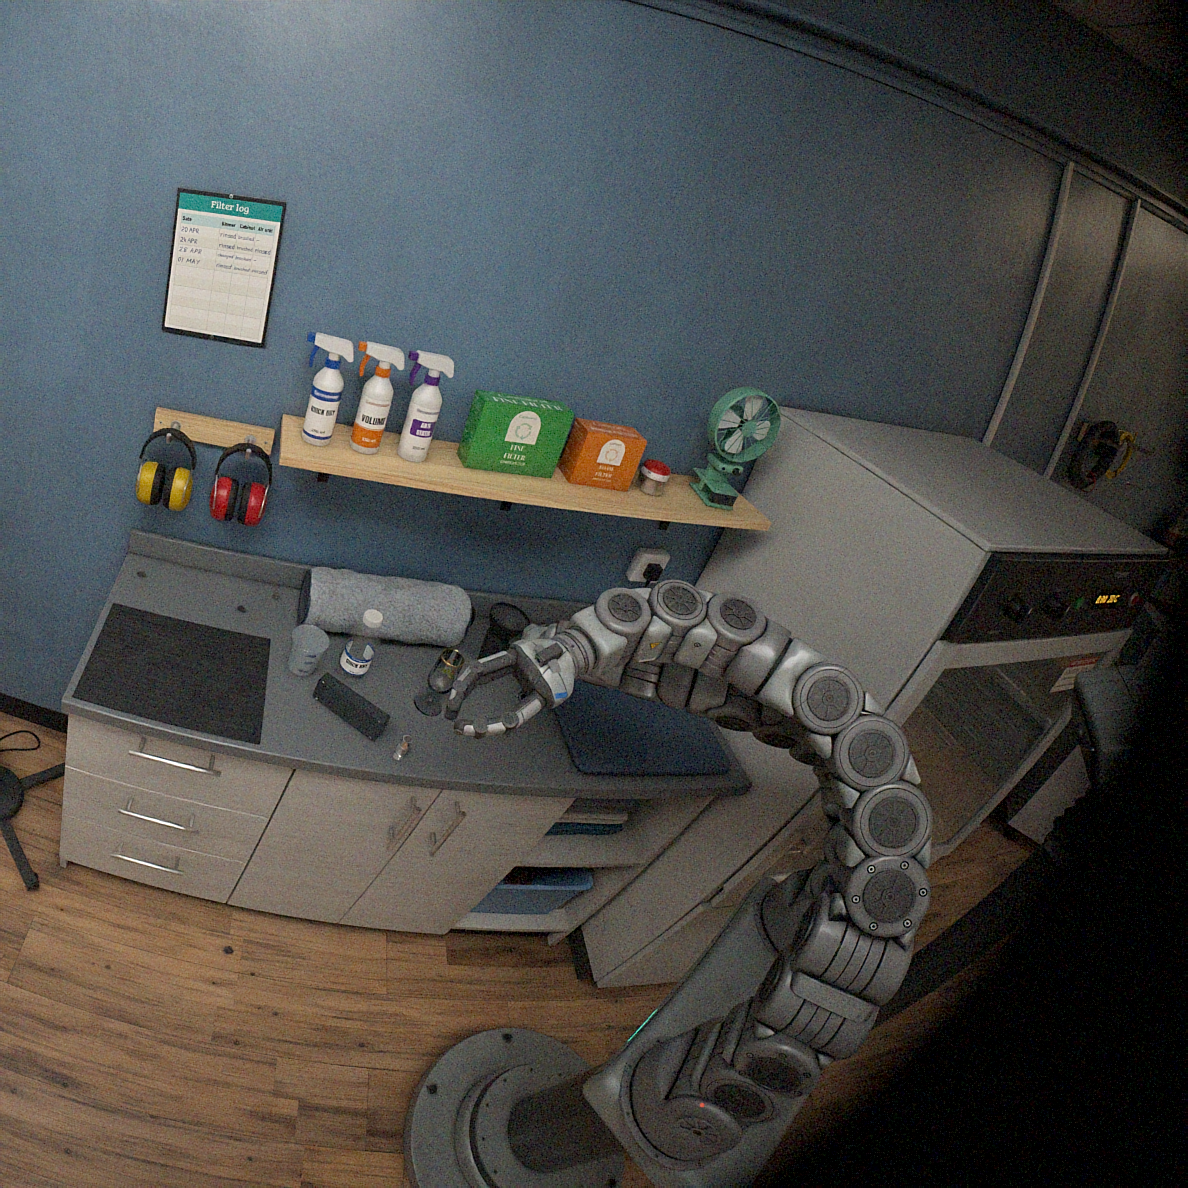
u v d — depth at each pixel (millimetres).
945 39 637
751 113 849
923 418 814
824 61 767
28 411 1432
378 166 1096
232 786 980
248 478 1323
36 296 1351
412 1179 472
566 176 998
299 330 1214
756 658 427
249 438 1277
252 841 1017
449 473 1046
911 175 738
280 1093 701
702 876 680
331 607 1145
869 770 272
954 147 680
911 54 662
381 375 1077
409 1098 651
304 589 1232
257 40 1098
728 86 854
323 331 1201
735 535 988
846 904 217
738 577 940
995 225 665
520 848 857
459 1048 723
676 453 1041
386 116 1069
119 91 1192
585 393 1077
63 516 1483
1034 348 655
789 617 760
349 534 1291
